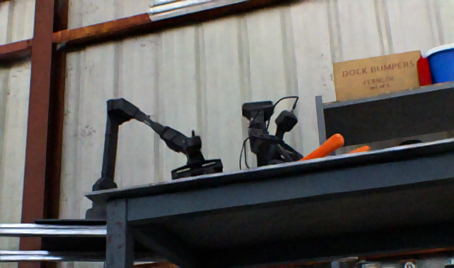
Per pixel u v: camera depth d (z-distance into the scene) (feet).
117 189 4.770
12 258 6.656
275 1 13.895
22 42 14.723
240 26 14.167
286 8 13.980
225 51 13.980
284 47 13.628
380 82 10.447
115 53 14.866
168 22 14.463
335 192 4.431
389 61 10.526
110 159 6.660
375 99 10.052
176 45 14.395
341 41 13.237
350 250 6.100
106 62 14.823
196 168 5.947
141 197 4.860
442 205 5.409
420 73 10.124
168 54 14.383
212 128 13.484
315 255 6.184
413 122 10.864
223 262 6.434
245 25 14.124
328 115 10.486
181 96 13.945
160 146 13.835
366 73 10.554
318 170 4.516
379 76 10.482
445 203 5.361
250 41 13.869
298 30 13.597
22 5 16.133
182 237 6.014
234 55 13.877
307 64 13.308
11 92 15.375
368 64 10.600
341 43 13.230
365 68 10.589
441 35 12.682
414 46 12.723
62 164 14.320
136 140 13.938
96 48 15.024
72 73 15.003
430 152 4.308
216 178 4.605
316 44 13.377
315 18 13.582
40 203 13.360
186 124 13.714
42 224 5.855
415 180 4.295
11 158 14.774
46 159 14.187
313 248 6.210
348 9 13.417
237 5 13.975
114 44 14.926
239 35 14.065
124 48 14.789
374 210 5.465
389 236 6.034
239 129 13.293
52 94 14.829
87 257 6.778
